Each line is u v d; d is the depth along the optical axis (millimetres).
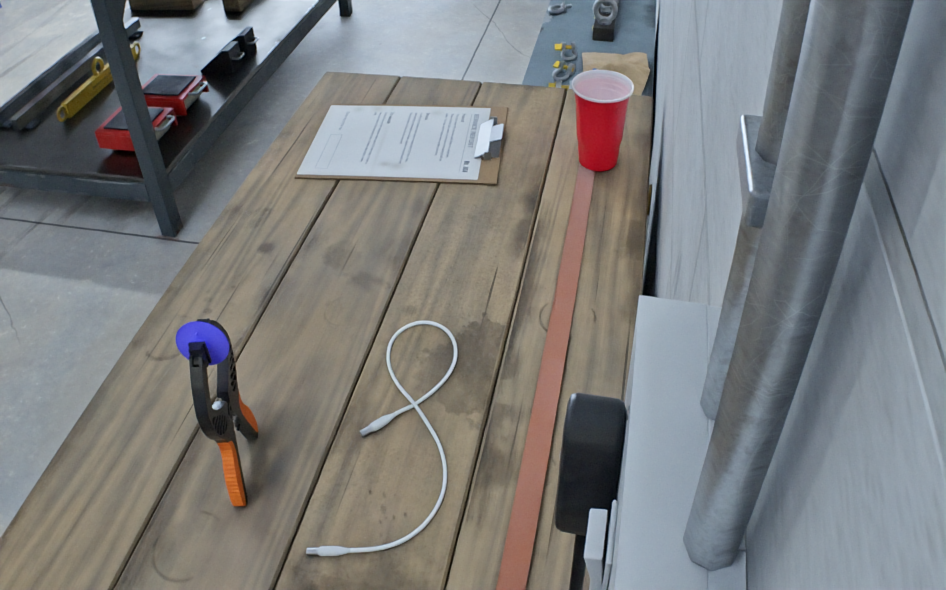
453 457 778
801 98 144
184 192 2734
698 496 228
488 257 1009
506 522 720
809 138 144
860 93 134
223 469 711
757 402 189
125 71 2153
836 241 156
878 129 155
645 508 257
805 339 174
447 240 1039
